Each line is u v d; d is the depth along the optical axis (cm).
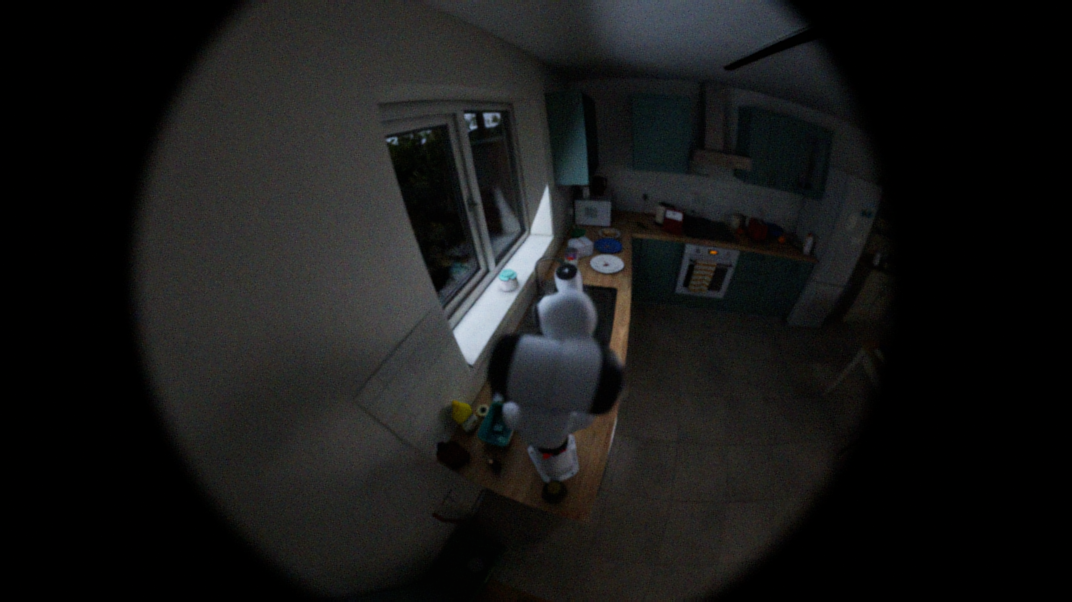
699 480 92.9
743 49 51.5
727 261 174.0
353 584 25.3
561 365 31.1
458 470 70.8
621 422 149.8
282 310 31.2
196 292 16.0
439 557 72.7
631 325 230.0
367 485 45.0
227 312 21.2
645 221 226.2
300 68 23.6
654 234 200.4
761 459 81.0
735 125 146.5
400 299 59.5
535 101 128.8
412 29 42.2
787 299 155.3
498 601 53.1
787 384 114.3
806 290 133.2
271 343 28.8
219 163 16.9
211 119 13.0
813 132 83.2
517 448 77.1
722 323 198.6
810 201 123.7
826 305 119.1
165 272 10.7
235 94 15.1
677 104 146.6
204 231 16.8
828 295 114.5
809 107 83.5
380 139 46.1
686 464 106.4
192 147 11.6
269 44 15.8
